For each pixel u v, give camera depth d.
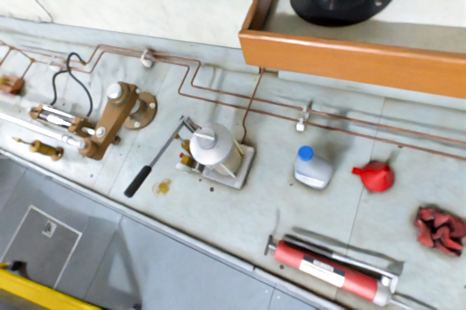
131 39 1.111
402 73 0.287
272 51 0.335
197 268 1.375
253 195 0.823
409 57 0.263
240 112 0.936
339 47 0.286
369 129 0.793
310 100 0.878
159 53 1.120
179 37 0.969
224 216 0.825
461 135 0.720
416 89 0.302
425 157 0.726
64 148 1.112
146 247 1.493
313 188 0.780
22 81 1.329
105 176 1.004
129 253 1.509
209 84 1.016
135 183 0.620
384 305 0.642
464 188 0.678
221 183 0.865
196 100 1.007
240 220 0.807
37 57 1.387
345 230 0.720
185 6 0.796
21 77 1.276
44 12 1.188
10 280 1.410
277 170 0.828
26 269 1.664
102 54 1.178
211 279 1.338
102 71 1.210
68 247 1.634
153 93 1.079
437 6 0.317
